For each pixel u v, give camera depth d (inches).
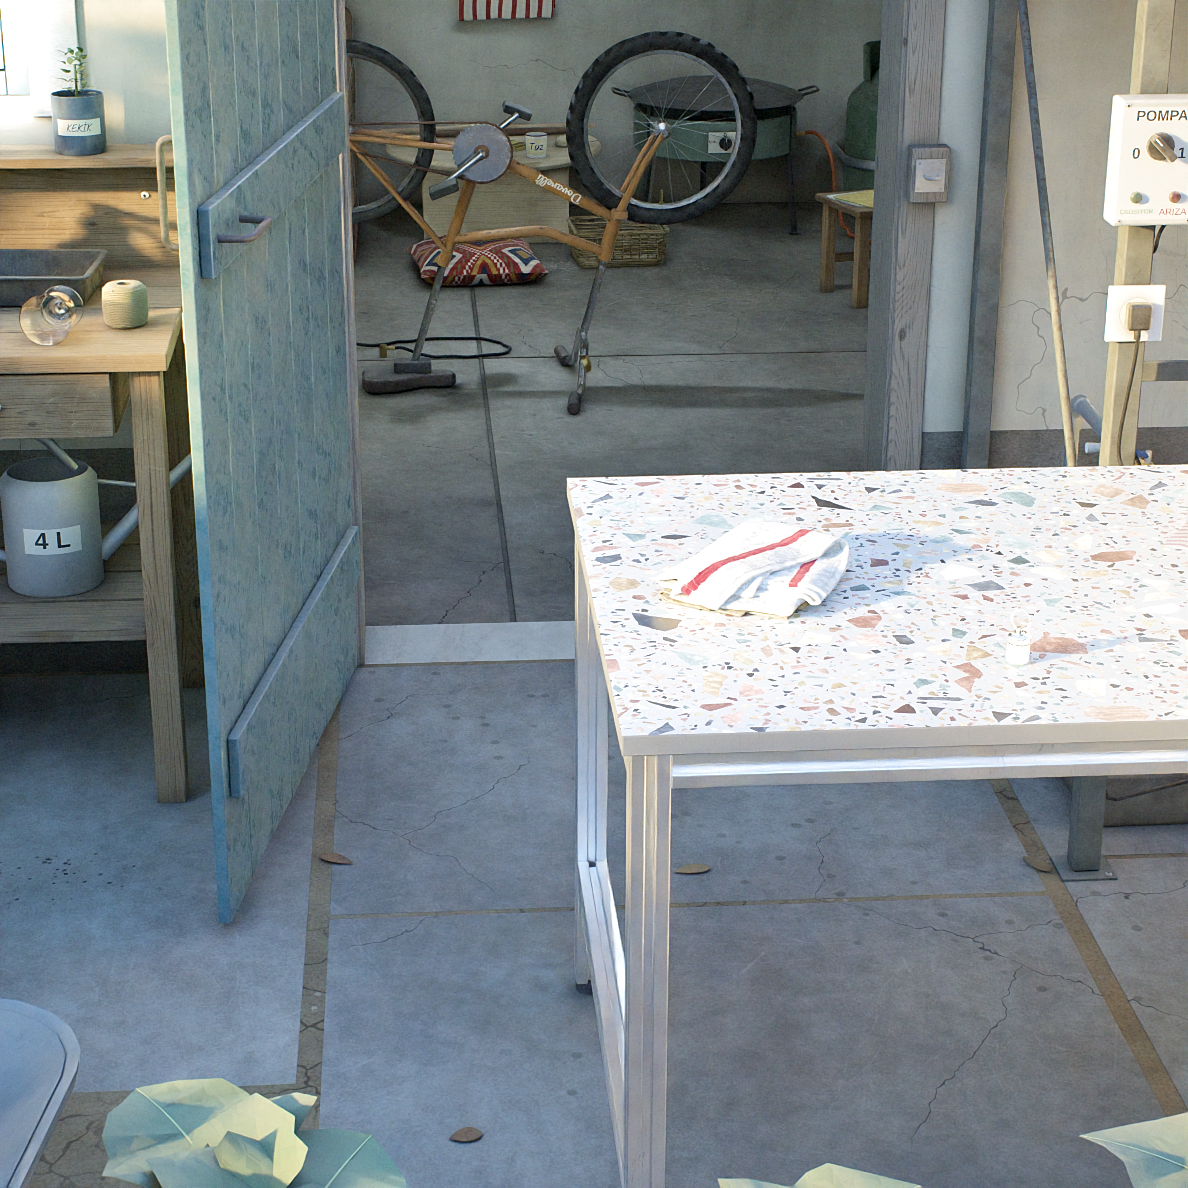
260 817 154.31
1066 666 107.91
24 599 165.23
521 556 210.16
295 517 161.19
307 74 159.78
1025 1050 136.10
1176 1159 40.67
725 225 331.19
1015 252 179.74
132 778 168.48
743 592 113.85
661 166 342.26
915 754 102.67
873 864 156.85
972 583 117.47
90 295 165.18
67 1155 126.47
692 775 102.23
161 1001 140.75
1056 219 179.07
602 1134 128.28
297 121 157.33
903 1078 133.39
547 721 177.62
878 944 147.16
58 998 141.06
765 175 343.83
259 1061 134.80
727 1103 131.04
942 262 179.59
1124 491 130.38
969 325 180.48
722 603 113.45
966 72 174.69
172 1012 139.62
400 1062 134.75
